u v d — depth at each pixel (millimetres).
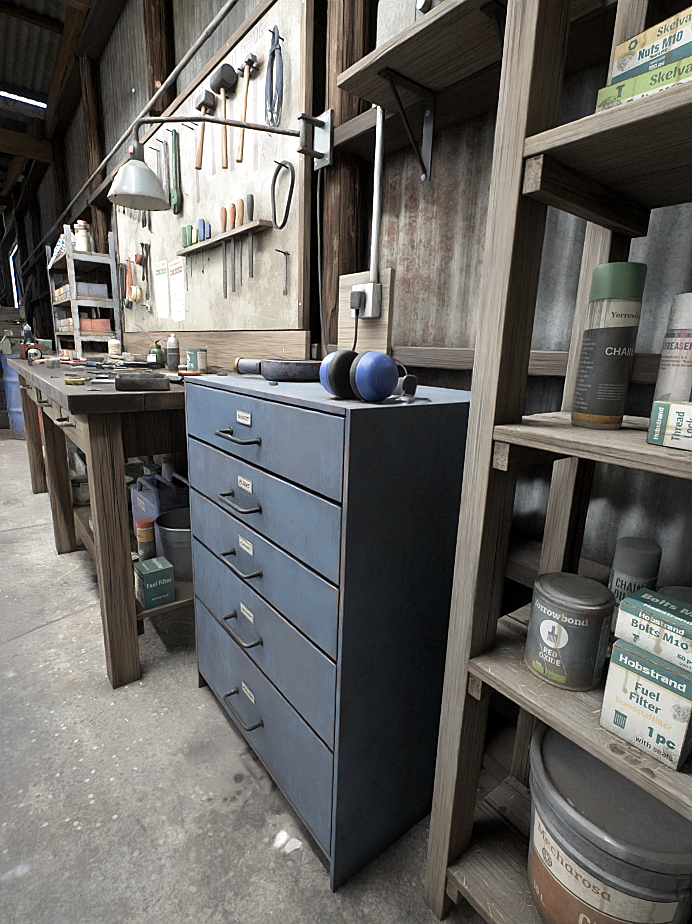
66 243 3166
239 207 1718
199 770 1151
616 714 594
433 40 878
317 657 843
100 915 854
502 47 816
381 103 1109
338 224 1430
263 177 1636
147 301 2831
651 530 964
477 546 695
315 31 1619
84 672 1468
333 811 862
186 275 2210
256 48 1576
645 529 967
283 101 1490
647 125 483
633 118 478
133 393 1245
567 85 989
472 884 808
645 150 541
